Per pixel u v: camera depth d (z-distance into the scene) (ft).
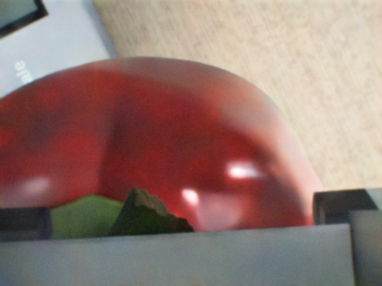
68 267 0.423
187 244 0.442
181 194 0.633
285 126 0.746
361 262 0.315
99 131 0.647
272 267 0.411
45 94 0.653
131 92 0.652
